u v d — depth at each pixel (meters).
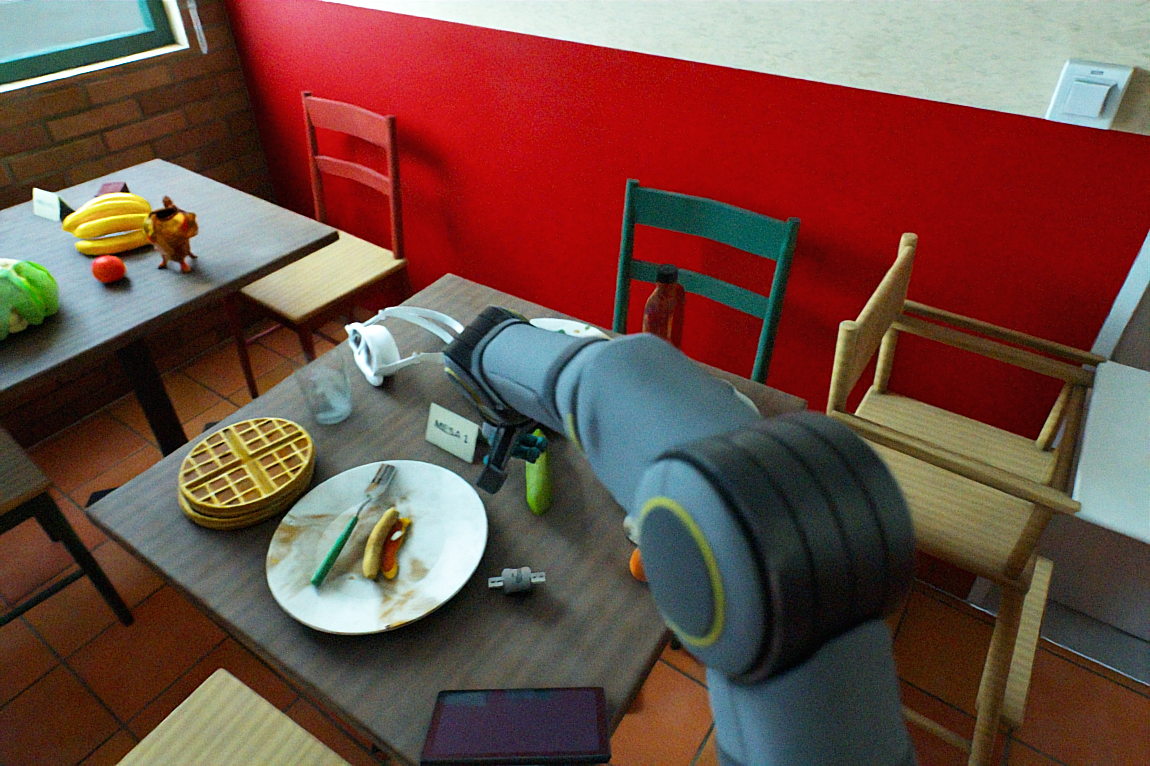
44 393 2.164
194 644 1.657
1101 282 1.237
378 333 1.193
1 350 1.291
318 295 1.975
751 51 1.383
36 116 1.918
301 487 1.001
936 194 1.319
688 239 1.674
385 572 0.890
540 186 1.853
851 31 1.268
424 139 2.011
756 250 1.495
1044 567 1.455
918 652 1.623
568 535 0.949
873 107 1.308
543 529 0.957
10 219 1.711
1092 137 1.146
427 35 1.822
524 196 1.901
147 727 1.507
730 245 1.531
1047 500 0.983
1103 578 1.617
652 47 1.494
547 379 0.397
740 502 0.251
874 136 1.331
